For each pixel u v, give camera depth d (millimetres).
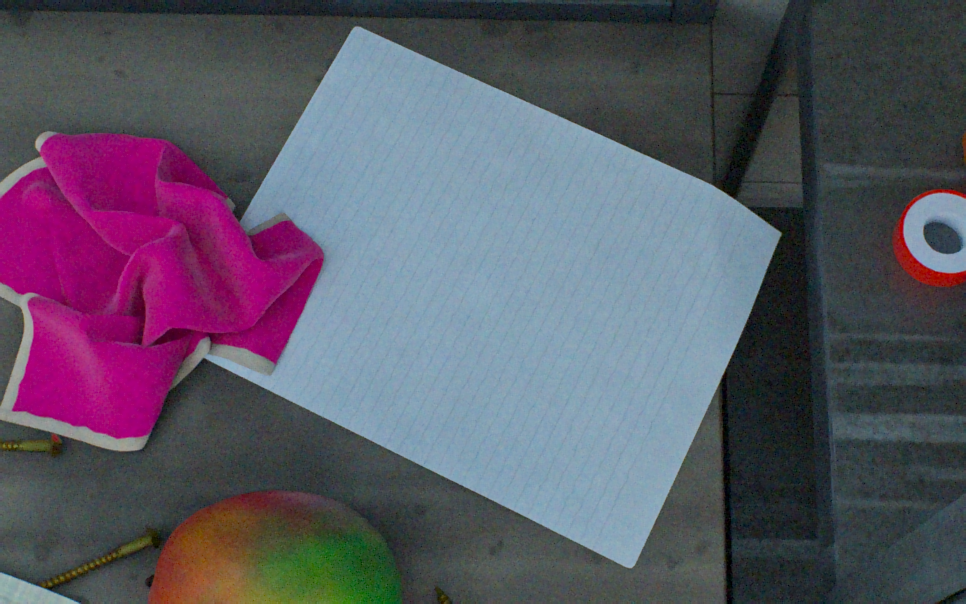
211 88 900
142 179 874
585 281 859
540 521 815
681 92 897
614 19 909
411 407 836
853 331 828
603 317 852
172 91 900
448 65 904
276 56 907
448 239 868
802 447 1186
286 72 903
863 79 877
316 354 846
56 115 895
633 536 813
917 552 625
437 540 813
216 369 844
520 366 843
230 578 721
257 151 887
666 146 886
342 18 914
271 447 830
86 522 817
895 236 837
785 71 1029
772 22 968
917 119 869
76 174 859
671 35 909
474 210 873
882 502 798
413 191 877
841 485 801
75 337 817
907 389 818
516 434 831
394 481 824
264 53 907
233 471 826
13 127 893
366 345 848
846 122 868
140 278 836
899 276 838
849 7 892
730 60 1017
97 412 829
